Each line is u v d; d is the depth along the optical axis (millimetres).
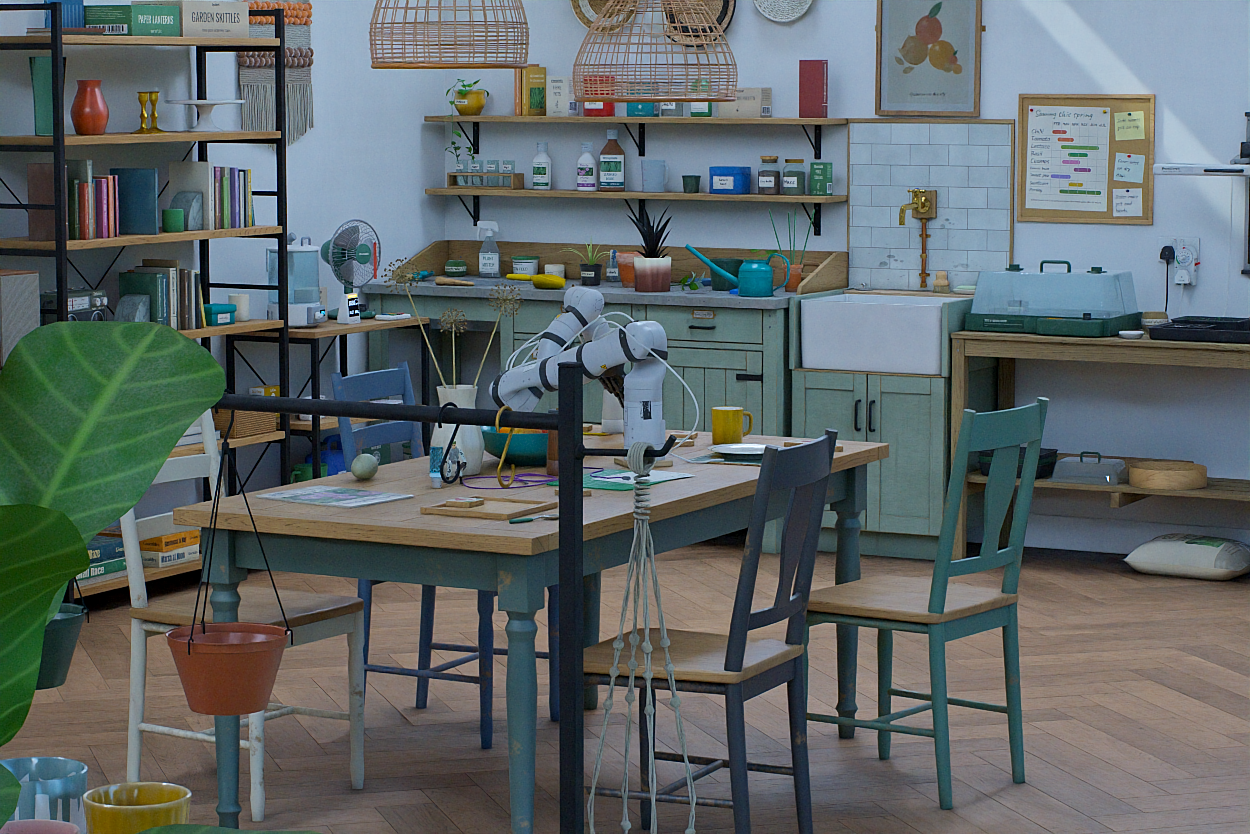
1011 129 10773
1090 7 10603
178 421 1802
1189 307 10541
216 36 10042
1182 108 10481
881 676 7513
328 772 7400
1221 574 10142
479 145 11843
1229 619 9452
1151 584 10100
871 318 10575
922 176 10957
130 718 7113
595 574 8078
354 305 10848
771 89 11165
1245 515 10519
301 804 7077
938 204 10938
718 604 9730
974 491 10594
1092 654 8888
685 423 10870
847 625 7728
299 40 10985
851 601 7143
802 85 11050
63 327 1877
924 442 10519
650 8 7430
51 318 9502
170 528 7224
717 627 9328
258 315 10882
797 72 11163
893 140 10996
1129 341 10126
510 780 6331
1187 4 10436
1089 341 10193
